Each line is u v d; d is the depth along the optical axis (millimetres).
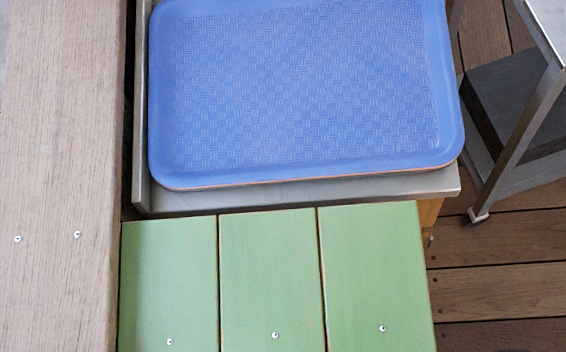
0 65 2157
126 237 909
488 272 1798
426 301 845
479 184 1670
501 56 2010
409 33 1011
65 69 948
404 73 989
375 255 870
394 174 934
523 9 1129
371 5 1033
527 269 1792
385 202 894
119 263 943
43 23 977
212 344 850
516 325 1747
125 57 1055
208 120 991
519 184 1661
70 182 888
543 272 1786
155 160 954
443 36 980
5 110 934
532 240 1817
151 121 975
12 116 929
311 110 982
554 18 1093
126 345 859
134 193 929
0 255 862
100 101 925
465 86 1676
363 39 1014
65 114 923
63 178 891
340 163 933
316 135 968
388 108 972
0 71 2149
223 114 993
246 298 866
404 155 940
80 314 827
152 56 1012
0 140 919
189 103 1004
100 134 908
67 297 836
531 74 1629
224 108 996
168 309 870
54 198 882
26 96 938
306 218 895
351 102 981
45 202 882
